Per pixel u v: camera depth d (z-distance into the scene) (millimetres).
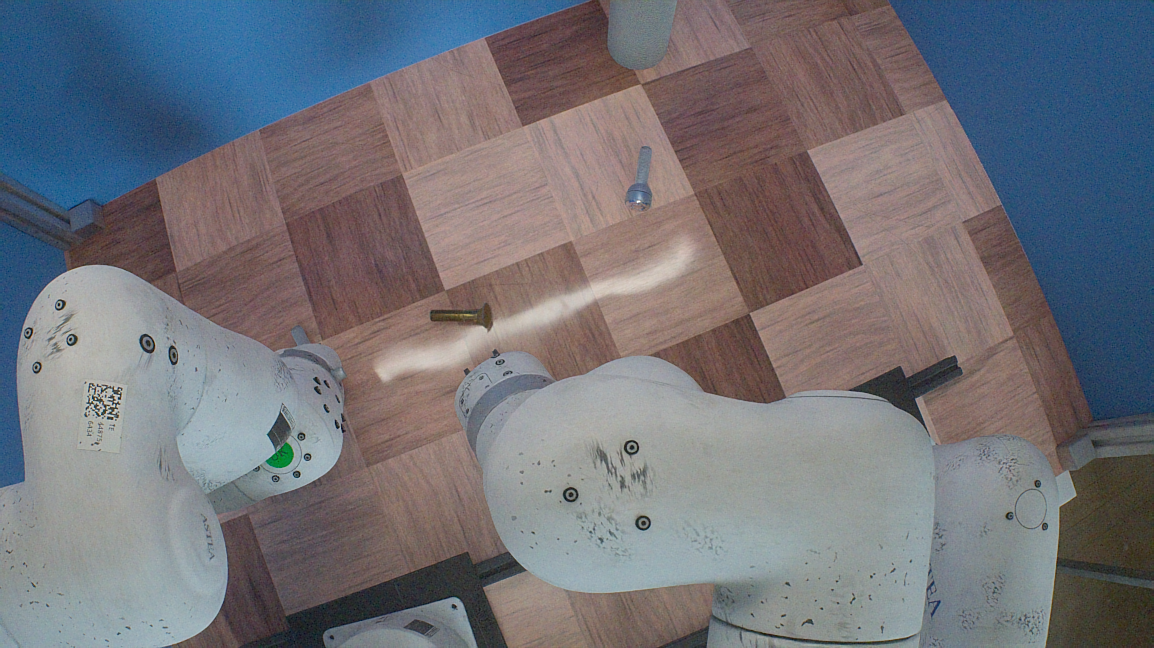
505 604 646
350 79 724
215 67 611
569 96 736
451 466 670
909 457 240
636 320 693
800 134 727
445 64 745
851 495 233
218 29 567
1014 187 679
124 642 242
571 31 751
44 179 628
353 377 686
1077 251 616
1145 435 554
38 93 520
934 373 659
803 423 243
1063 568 1322
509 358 562
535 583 649
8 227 615
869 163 720
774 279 699
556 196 716
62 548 232
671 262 703
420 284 702
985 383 677
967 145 724
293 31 615
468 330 693
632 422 239
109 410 253
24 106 524
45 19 454
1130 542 1390
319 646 614
